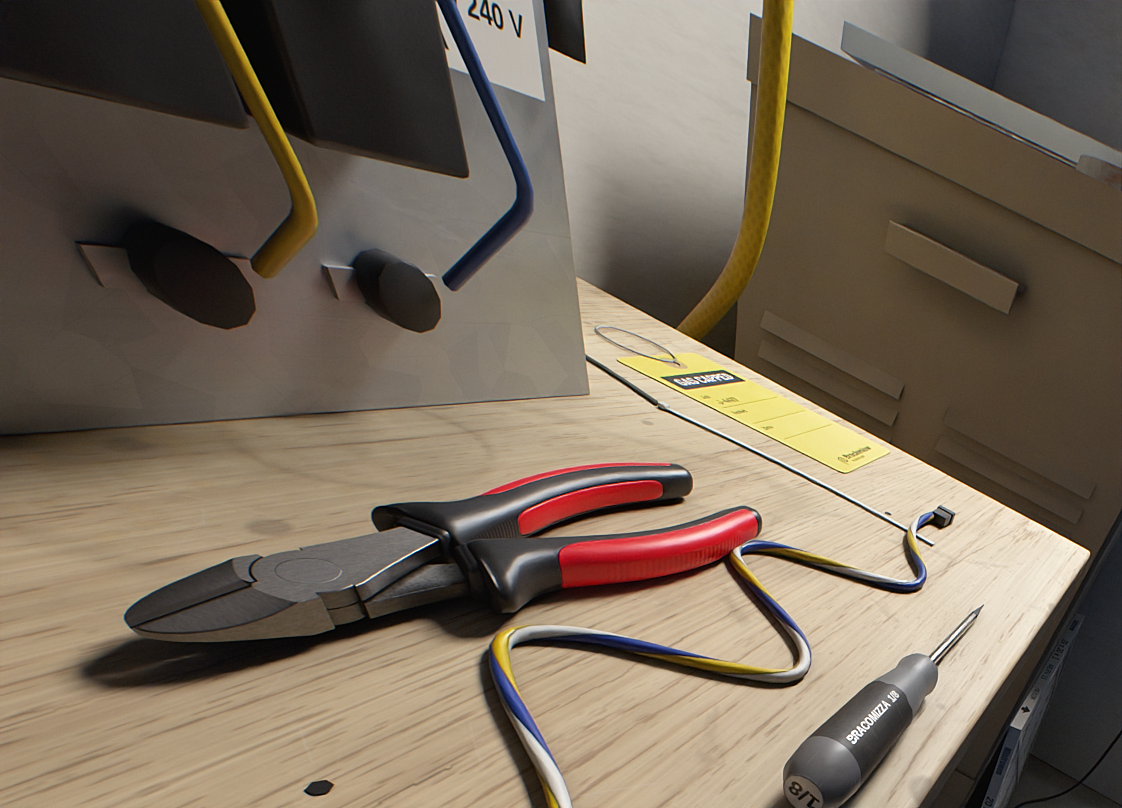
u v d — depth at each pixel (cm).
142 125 13.4
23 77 10.3
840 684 18.1
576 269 50.9
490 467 19.7
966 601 24.9
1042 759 164.0
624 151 49.6
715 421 29.0
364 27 13.3
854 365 54.4
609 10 43.8
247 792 10.3
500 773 12.2
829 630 19.9
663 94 50.0
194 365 15.7
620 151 49.3
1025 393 50.5
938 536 28.7
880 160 45.3
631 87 47.6
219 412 16.5
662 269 58.0
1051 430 51.3
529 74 19.0
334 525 15.4
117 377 14.7
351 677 12.5
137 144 13.4
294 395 17.7
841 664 18.8
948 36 77.3
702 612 18.2
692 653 16.1
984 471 55.1
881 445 35.3
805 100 44.7
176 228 14.5
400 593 13.5
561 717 13.6
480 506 15.8
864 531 26.2
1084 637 138.4
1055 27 85.9
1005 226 44.6
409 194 17.9
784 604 20.0
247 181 15.1
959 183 43.9
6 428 13.7
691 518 21.8
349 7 13.0
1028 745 128.0
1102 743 153.3
